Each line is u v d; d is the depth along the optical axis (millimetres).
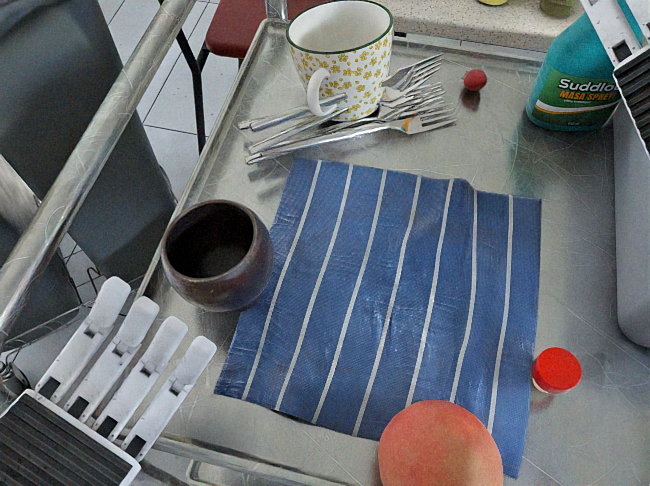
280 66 622
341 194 530
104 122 421
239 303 418
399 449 349
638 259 436
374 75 517
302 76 530
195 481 707
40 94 761
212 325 465
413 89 562
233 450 414
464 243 500
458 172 542
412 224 510
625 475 401
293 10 1254
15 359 1328
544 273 485
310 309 470
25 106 765
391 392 433
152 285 481
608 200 523
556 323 461
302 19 547
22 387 1249
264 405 429
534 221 509
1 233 941
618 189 514
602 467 404
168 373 445
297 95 599
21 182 1280
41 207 382
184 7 497
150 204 1071
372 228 510
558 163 546
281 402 424
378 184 535
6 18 660
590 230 506
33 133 806
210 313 471
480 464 339
